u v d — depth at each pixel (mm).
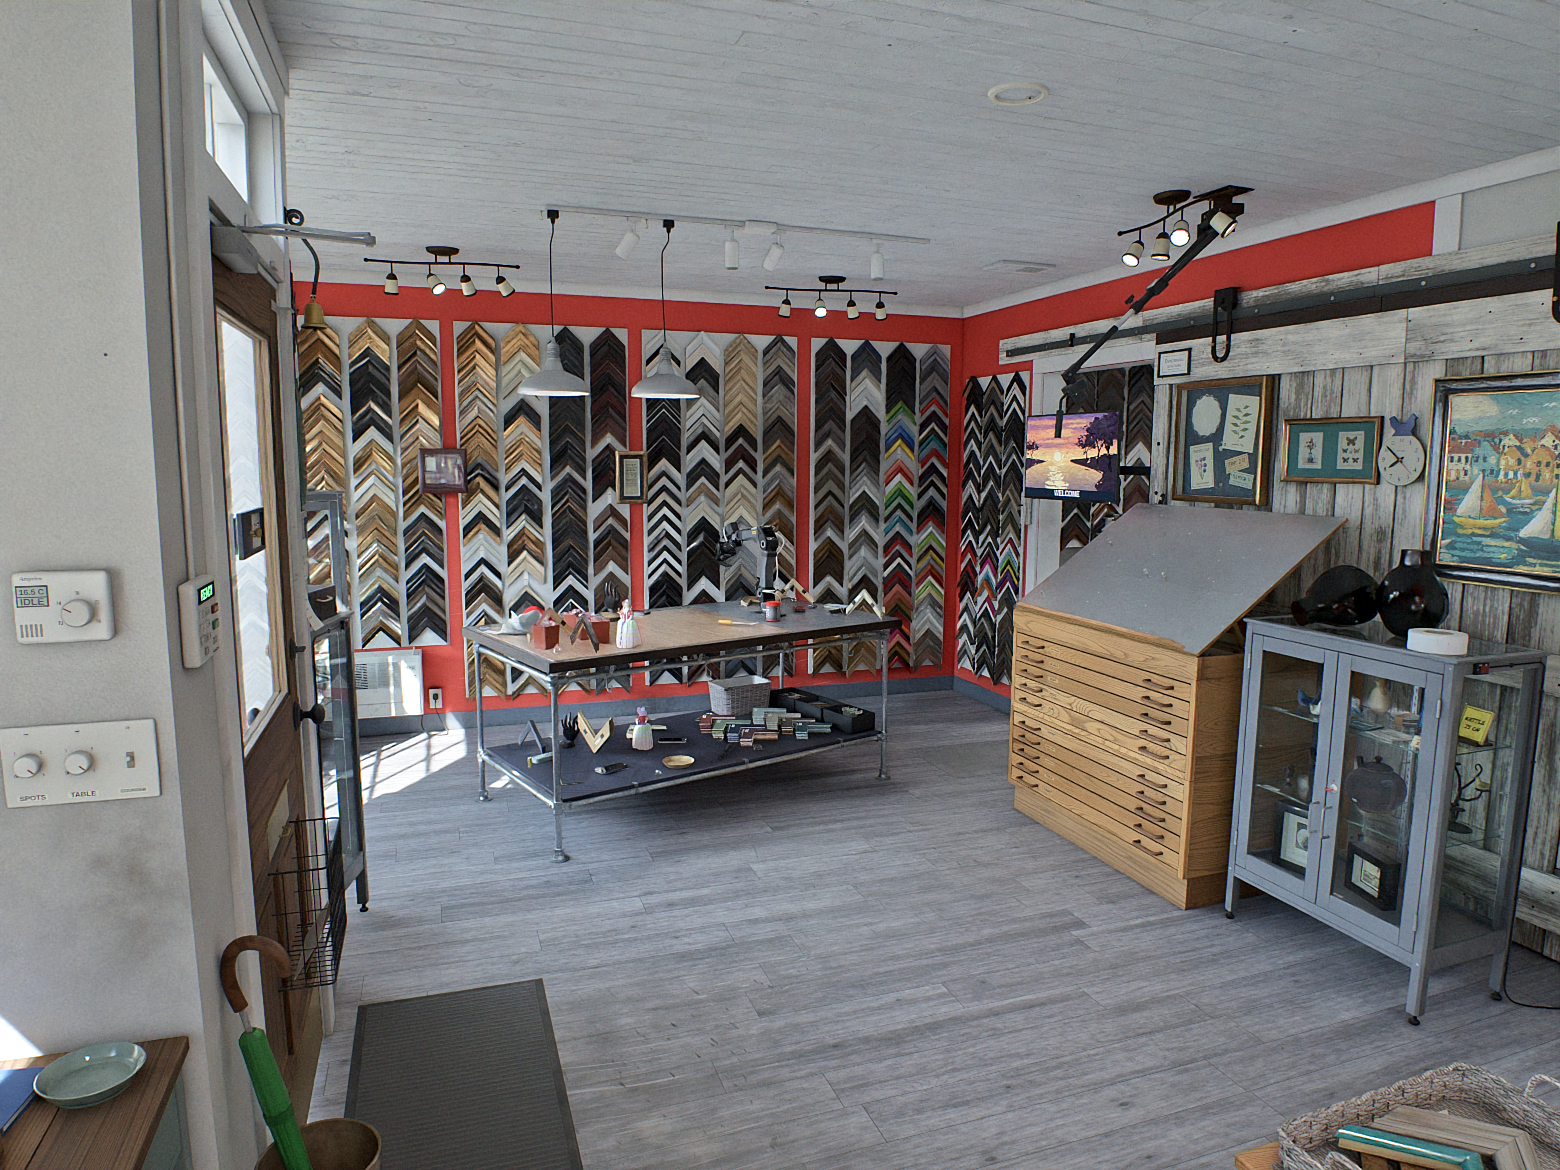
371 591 5774
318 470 5594
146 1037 1453
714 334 6292
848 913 3642
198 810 1529
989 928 3526
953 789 5030
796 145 3325
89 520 1347
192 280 1595
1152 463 5016
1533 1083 1377
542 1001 3016
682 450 6318
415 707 5786
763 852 4208
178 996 1462
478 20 2354
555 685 3998
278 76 2496
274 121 2480
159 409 1399
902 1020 2937
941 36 2440
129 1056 1379
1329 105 2848
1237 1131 2425
